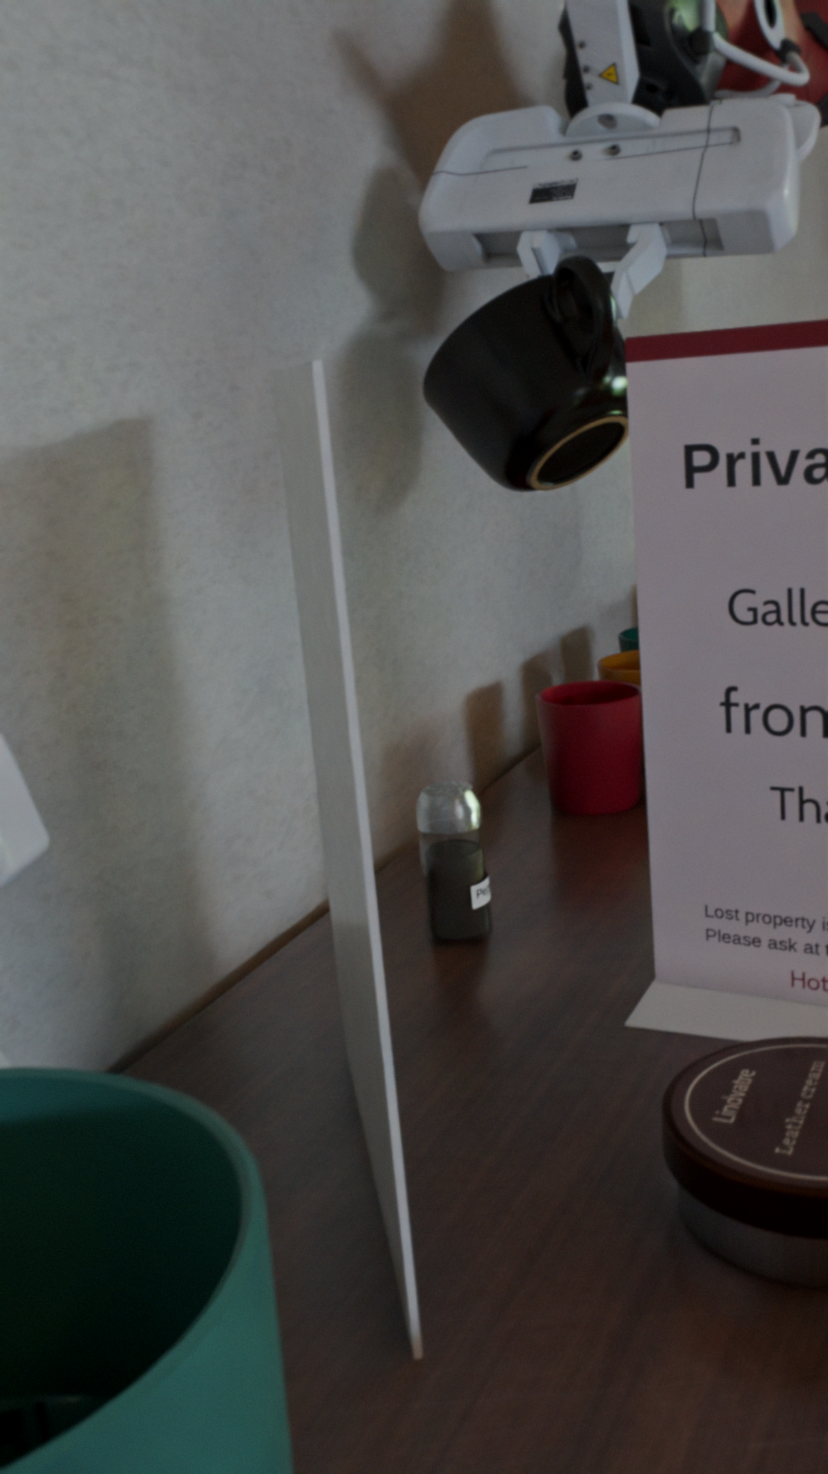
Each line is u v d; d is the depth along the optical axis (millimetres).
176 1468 169
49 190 585
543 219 725
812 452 566
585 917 752
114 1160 242
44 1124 245
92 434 615
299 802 787
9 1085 244
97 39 609
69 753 608
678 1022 625
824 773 599
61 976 608
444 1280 464
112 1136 241
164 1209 238
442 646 954
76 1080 241
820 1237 432
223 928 721
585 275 672
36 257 579
